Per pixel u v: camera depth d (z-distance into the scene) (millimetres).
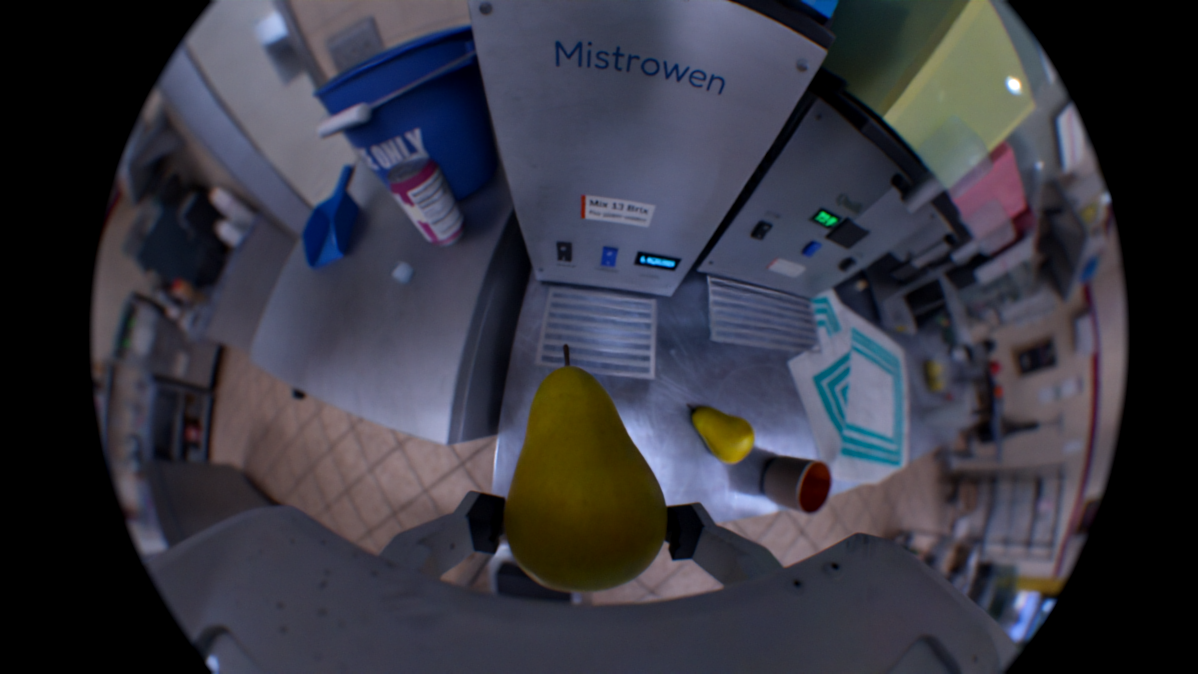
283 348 196
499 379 361
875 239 216
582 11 61
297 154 444
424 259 273
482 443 1048
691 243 241
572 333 318
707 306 384
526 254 420
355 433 933
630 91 106
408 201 191
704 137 130
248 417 690
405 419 207
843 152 137
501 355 362
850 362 369
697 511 76
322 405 932
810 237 256
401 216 296
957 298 262
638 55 84
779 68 71
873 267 450
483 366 297
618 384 327
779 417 333
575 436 78
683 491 286
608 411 93
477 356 277
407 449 970
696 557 66
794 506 223
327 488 767
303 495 688
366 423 967
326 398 193
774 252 303
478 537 60
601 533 54
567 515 57
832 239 166
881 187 148
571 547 51
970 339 220
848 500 1069
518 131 134
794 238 267
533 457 75
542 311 351
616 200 197
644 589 863
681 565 922
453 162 250
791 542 972
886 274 408
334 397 196
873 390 367
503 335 363
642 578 887
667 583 881
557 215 220
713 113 112
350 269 256
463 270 273
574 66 92
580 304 334
